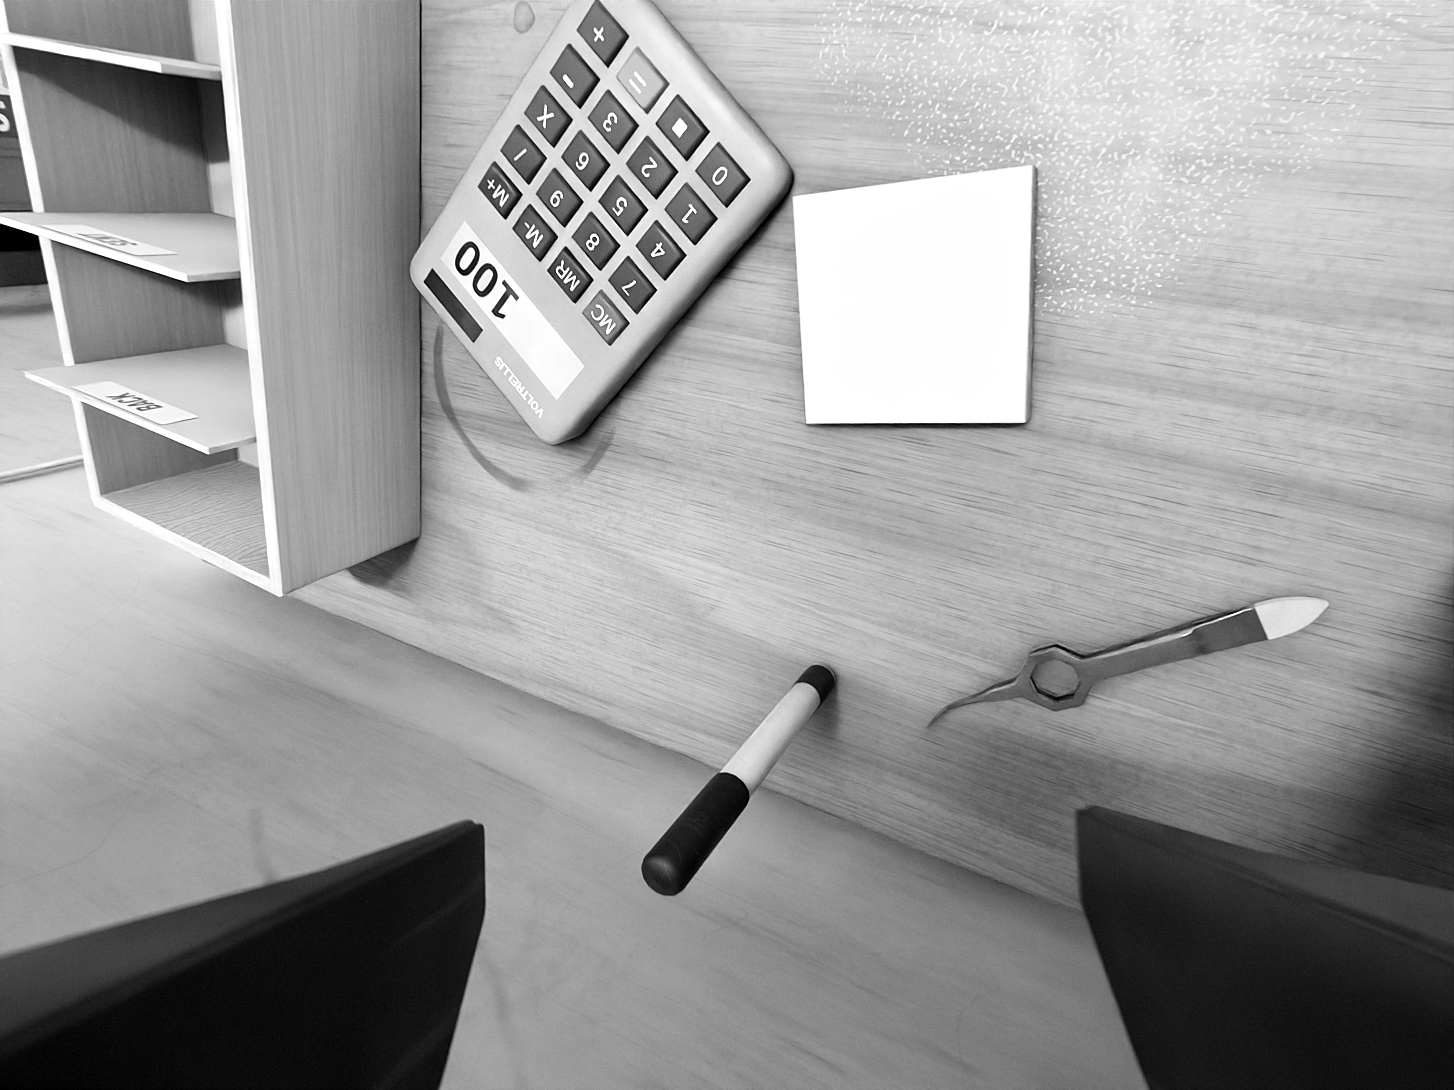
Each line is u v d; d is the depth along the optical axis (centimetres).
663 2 28.9
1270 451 25.4
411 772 40.9
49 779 38.2
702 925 34.2
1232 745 29.0
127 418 34.3
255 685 46.1
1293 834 29.1
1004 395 27.4
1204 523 27.0
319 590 49.8
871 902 36.1
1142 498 27.5
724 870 37.0
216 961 5.9
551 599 41.4
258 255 30.8
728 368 32.7
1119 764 31.1
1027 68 24.8
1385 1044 5.5
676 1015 30.5
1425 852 27.4
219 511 42.0
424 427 41.2
